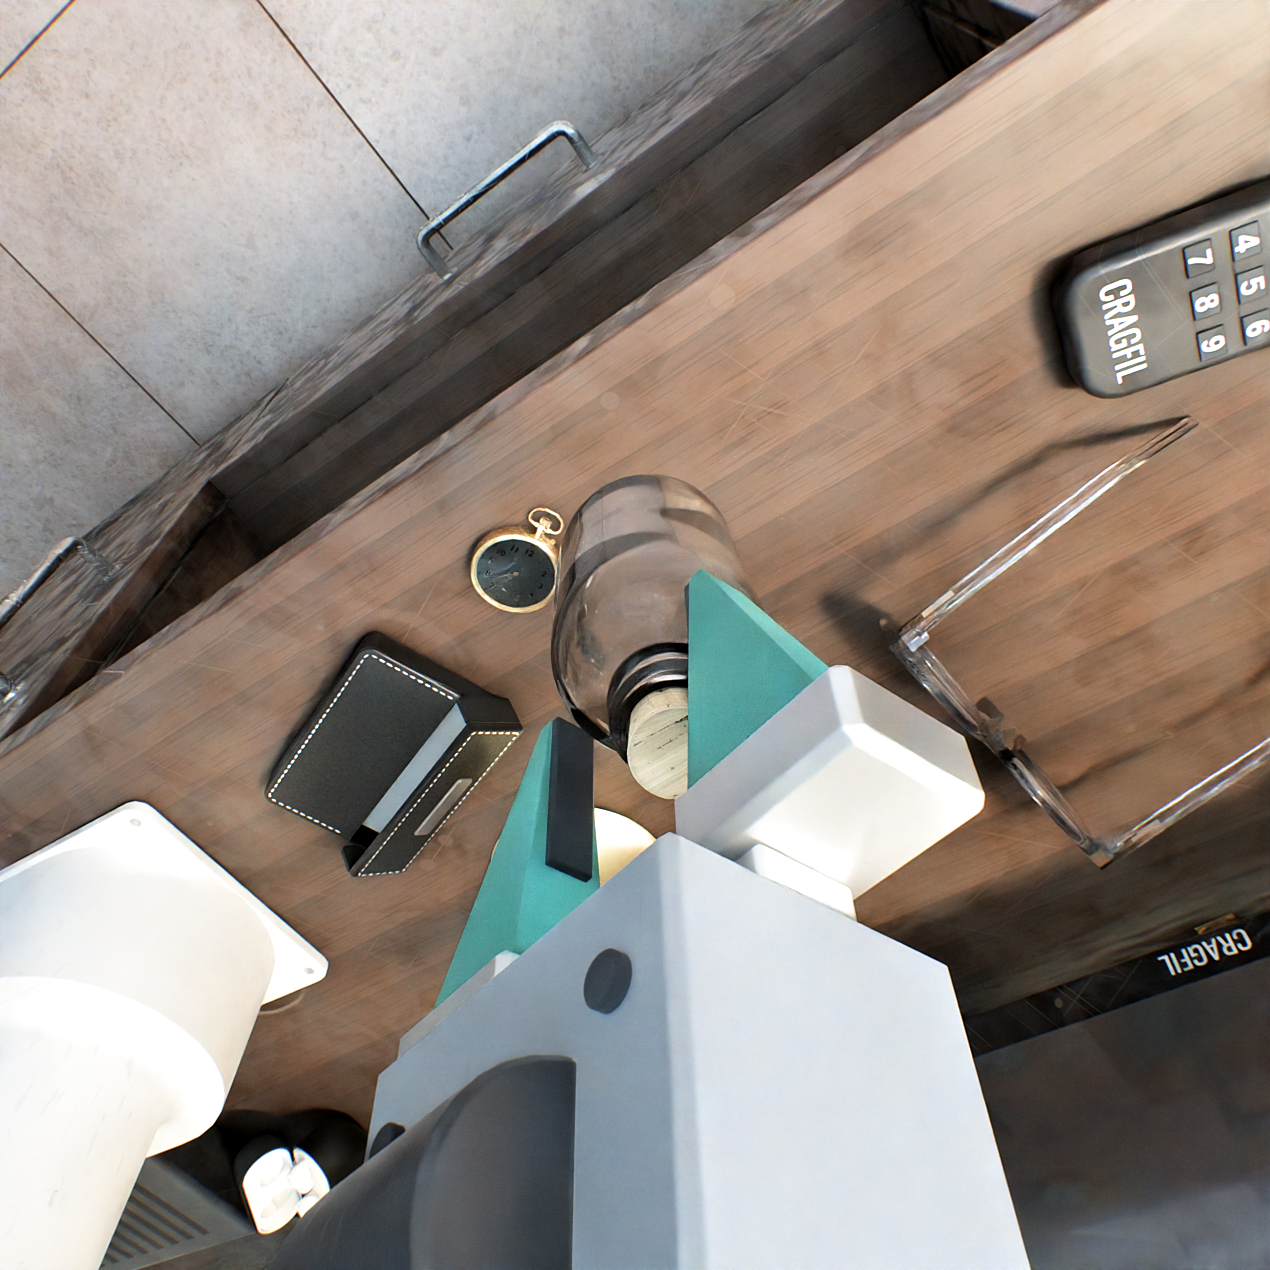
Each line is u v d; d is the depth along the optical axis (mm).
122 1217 604
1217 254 313
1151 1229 347
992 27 394
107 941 449
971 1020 438
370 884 503
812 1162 95
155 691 445
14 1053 428
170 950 460
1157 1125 368
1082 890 481
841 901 125
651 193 604
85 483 1025
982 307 342
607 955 107
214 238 891
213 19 802
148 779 473
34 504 1040
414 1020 557
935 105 318
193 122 843
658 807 467
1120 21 297
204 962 469
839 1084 104
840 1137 99
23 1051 428
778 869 122
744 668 144
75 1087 422
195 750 462
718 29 789
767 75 571
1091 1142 377
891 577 398
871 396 360
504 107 825
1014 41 316
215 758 464
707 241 616
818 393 360
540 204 698
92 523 1049
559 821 178
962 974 516
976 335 347
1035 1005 426
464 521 394
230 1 795
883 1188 98
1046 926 495
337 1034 567
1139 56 301
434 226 701
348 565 407
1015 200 324
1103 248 322
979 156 317
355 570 408
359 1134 592
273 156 854
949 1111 111
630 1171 92
